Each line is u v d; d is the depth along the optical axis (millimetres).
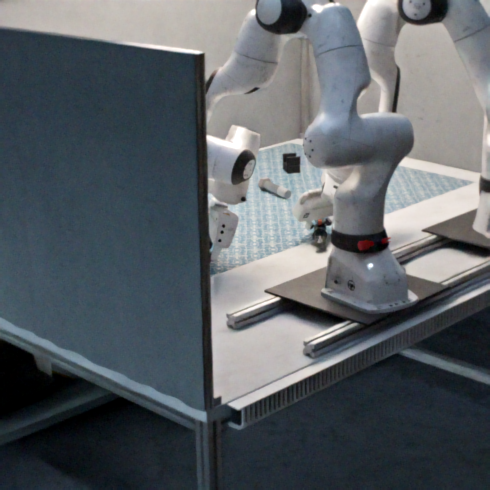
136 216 2047
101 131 2061
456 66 3556
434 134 3681
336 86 2379
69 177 2164
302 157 3790
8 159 2301
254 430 3817
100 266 2158
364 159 2383
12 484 3479
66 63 2085
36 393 3683
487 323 4666
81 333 2261
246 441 3744
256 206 3258
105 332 2198
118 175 2053
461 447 3671
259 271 2743
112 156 2054
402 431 3788
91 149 2092
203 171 1917
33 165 2242
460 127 3604
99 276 2167
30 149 2236
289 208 3234
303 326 2415
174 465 3595
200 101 1879
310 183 3482
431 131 3688
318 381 2221
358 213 2413
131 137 2004
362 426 3830
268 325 2423
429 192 3373
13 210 2332
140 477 3523
